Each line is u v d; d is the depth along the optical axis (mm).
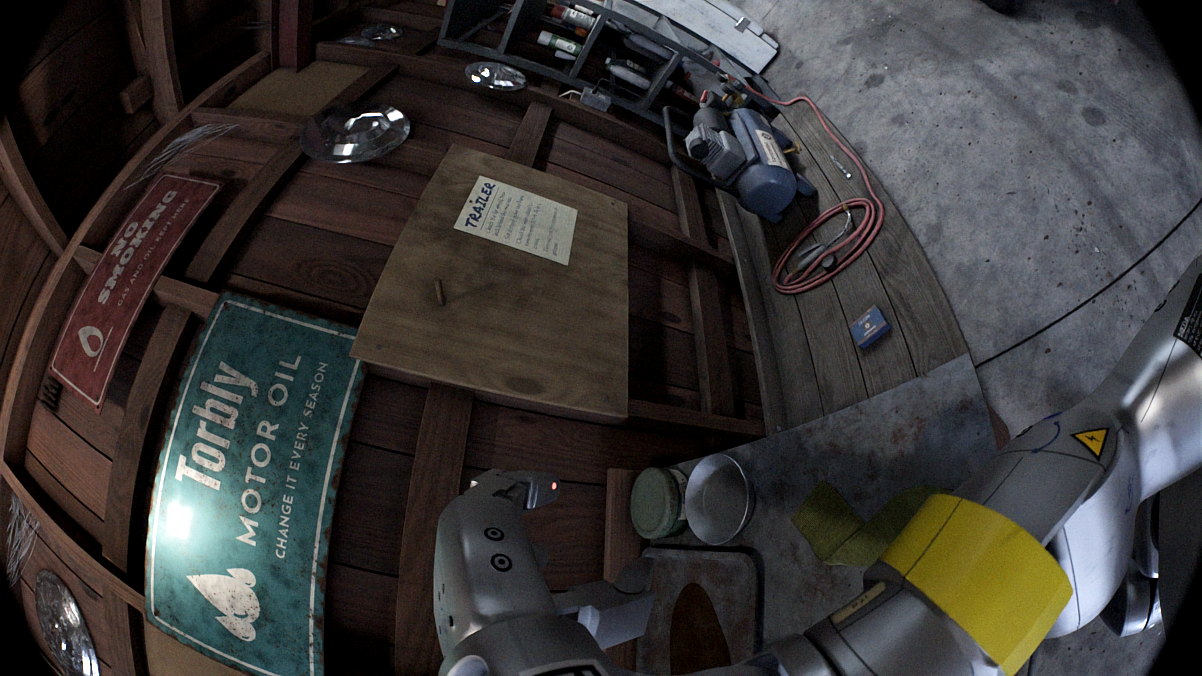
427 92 1071
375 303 595
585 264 866
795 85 1660
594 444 786
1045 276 491
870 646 51
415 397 657
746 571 402
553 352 722
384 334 581
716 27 1714
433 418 614
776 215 1107
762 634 338
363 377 541
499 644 77
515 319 716
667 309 1077
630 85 1609
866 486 300
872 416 319
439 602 119
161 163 447
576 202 957
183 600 204
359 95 864
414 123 974
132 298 311
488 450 679
